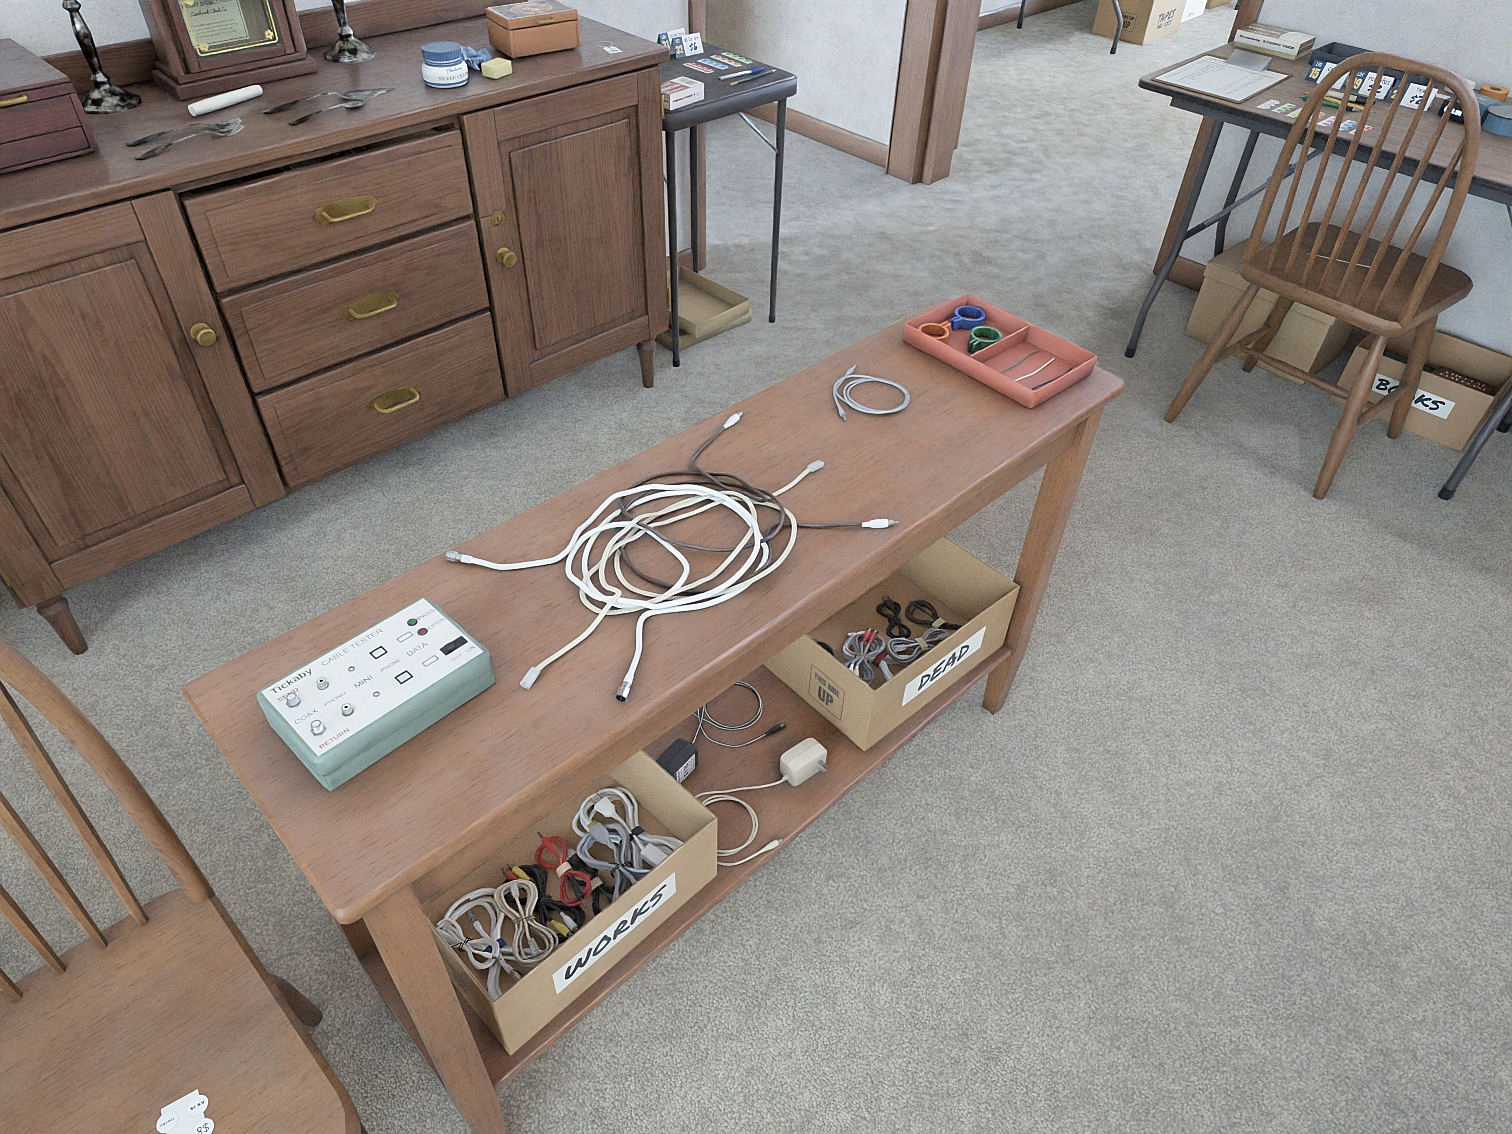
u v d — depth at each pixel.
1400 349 2.805
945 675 1.669
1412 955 1.585
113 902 1.598
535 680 0.996
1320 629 2.111
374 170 1.840
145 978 1.053
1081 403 1.388
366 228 1.887
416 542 2.244
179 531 1.942
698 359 2.840
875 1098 1.411
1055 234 3.505
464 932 1.363
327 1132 0.950
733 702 1.674
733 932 1.584
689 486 1.205
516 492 2.383
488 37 2.168
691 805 1.374
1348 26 2.605
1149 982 1.543
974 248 3.410
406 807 0.885
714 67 2.562
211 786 1.760
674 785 1.384
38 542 1.776
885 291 3.168
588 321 2.397
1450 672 2.032
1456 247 2.654
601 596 1.066
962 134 4.202
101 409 1.728
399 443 2.220
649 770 1.425
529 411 2.630
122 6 1.849
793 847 1.701
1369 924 1.621
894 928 1.596
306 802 0.887
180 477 1.890
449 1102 1.392
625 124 2.179
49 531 1.774
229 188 1.691
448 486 2.391
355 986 1.508
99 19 1.835
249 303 1.809
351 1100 0.983
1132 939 1.594
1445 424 2.591
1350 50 2.589
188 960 1.068
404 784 0.903
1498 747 1.894
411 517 2.306
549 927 1.371
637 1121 1.380
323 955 1.542
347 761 0.889
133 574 2.147
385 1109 1.382
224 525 2.268
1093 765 1.839
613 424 2.596
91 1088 0.973
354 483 2.393
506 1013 1.183
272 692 0.918
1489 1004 1.531
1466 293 2.306
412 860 0.847
